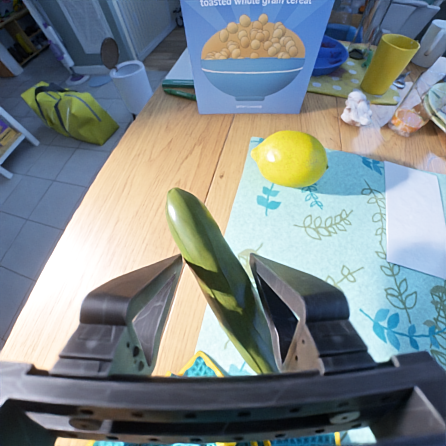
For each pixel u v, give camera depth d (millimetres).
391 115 337
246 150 308
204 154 309
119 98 1686
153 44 2049
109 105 1647
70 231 261
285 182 234
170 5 2204
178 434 54
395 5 640
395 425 51
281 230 243
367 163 283
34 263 1023
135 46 1796
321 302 68
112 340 59
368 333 187
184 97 380
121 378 52
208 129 334
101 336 60
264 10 209
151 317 99
